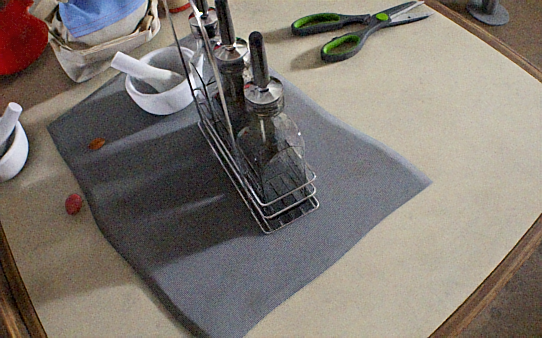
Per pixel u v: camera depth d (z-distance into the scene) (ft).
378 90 1.862
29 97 2.132
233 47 1.223
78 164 1.818
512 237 1.425
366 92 1.863
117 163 1.798
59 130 1.952
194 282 1.481
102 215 1.660
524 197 1.502
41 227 1.674
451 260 1.416
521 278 3.670
